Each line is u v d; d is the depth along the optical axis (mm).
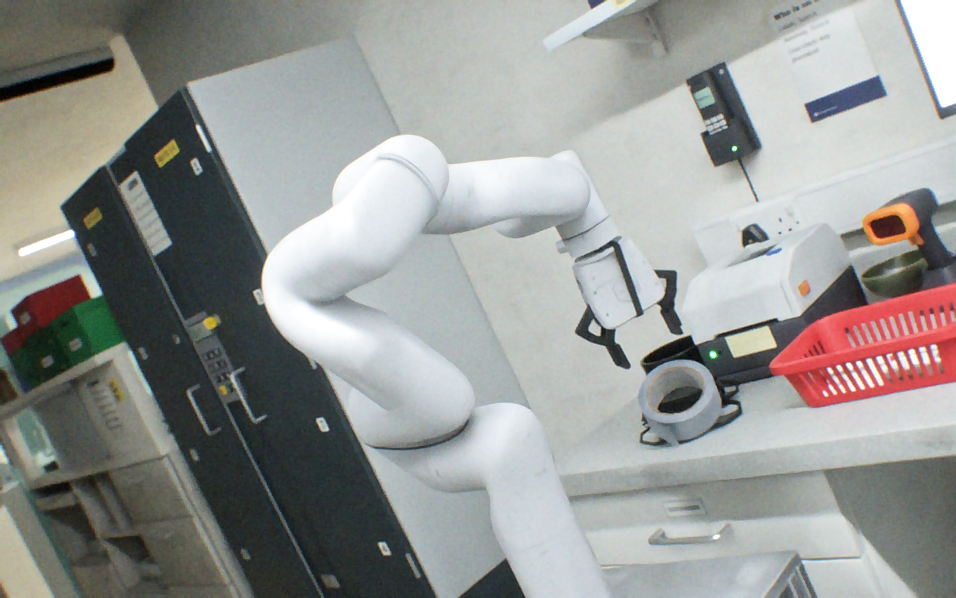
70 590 4260
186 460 2917
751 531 1388
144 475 3192
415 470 1208
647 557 1554
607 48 1998
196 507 3056
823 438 1210
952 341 1161
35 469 4128
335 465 2335
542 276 2366
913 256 1660
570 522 1163
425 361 1089
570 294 2327
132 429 3109
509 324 2508
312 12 2560
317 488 2437
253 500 2711
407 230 1040
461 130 2362
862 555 1288
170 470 3042
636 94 1994
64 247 7284
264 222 2222
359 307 1082
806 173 1810
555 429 2542
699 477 1366
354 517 2369
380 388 1073
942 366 1183
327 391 2236
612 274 1383
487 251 2460
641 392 1460
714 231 1939
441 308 2473
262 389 2433
